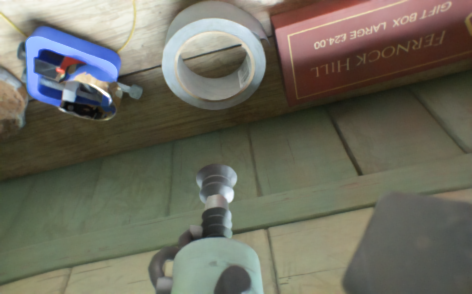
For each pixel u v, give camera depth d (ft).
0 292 1.144
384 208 0.193
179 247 0.453
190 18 0.940
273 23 1.031
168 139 1.463
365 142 1.217
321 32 1.021
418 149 1.137
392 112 1.291
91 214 1.293
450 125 1.174
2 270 1.181
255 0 1.027
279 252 0.991
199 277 0.372
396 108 1.301
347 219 1.014
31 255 1.193
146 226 1.159
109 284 1.053
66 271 1.129
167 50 0.972
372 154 1.170
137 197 1.298
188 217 1.142
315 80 1.163
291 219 1.042
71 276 1.110
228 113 1.379
